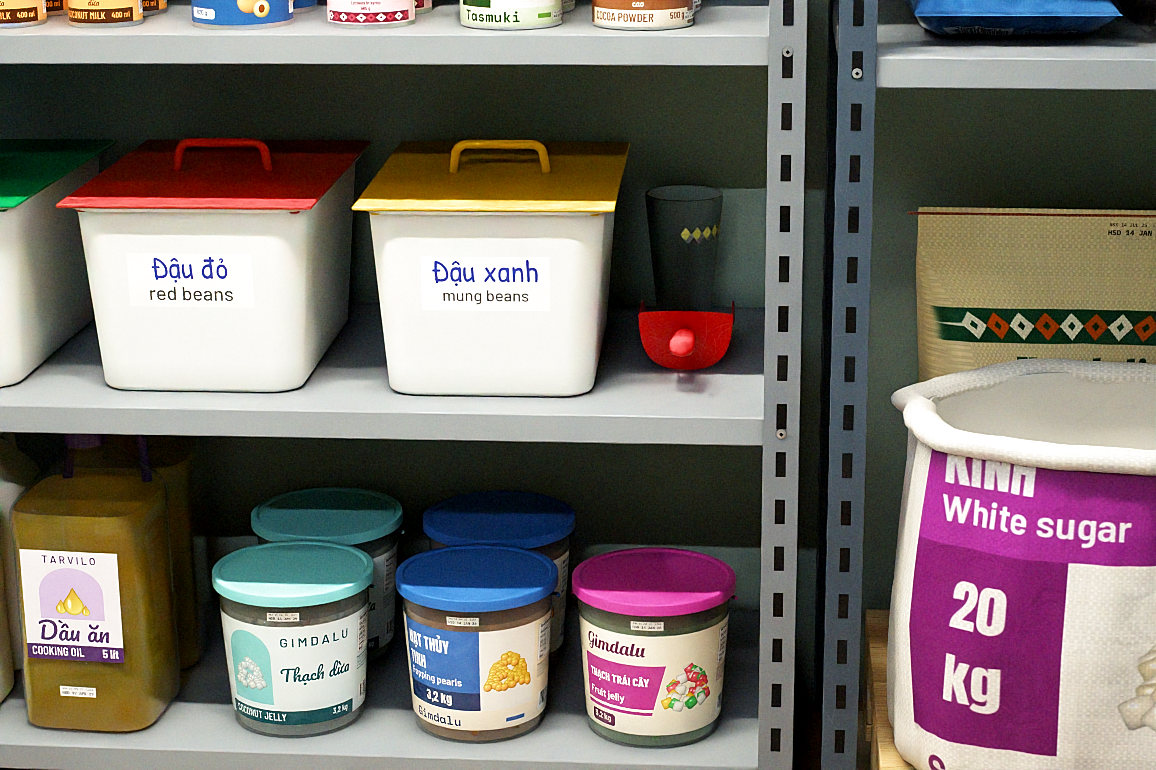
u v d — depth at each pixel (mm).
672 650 2446
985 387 2456
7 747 2510
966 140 2686
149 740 2515
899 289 2742
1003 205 2704
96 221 2379
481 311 2379
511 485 2851
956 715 2306
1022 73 2218
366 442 2851
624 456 2828
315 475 2868
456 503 2740
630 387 2442
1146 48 2270
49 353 2561
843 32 2217
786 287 2292
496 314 2379
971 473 2251
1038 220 2565
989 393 2463
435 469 2853
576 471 2839
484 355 2395
